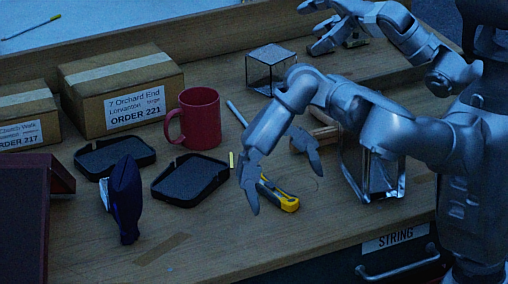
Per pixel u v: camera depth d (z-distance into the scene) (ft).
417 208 6.494
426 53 6.503
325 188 6.703
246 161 5.362
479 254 5.970
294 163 6.956
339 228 6.342
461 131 5.332
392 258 6.648
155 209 6.551
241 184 5.309
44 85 7.376
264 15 8.288
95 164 6.905
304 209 6.516
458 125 5.366
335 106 5.200
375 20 6.514
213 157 7.040
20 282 5.747
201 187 6.652
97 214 6.519
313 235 6.289
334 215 6.455
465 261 6.213
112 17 9.738
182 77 7.375
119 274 6.016
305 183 6.756
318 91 5.311
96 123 7.222
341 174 6.833
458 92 6.549
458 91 6.539
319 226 6.364
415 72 7.764
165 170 6.772
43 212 5.830
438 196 5.912
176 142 7.097
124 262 6.109
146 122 7.399
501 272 6.225
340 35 6.787
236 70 8.069
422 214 6.458
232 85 7.870
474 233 5.830
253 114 7.504
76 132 7.354
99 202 6.628
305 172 6.863
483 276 6.177
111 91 7.164
